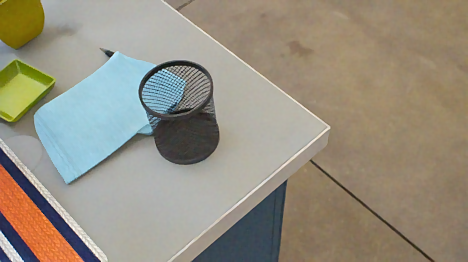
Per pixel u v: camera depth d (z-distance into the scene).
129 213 0.492
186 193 0.502
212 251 0.598
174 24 0.673
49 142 0.549
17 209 0.502
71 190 0.515
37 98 0.579
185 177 0.514
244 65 0.613
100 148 0.535
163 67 0.491
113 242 0.474
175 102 0.547
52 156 0.537
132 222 0.486
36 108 0.593
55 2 0.726
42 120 0.560
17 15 0.616
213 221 0.480
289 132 0.542
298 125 0.547
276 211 0.687
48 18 0.703
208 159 0.527
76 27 0.685
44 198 0.508
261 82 0.592
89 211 0.497
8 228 0.489
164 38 0.656
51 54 0.653
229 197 0.495
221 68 0.613
